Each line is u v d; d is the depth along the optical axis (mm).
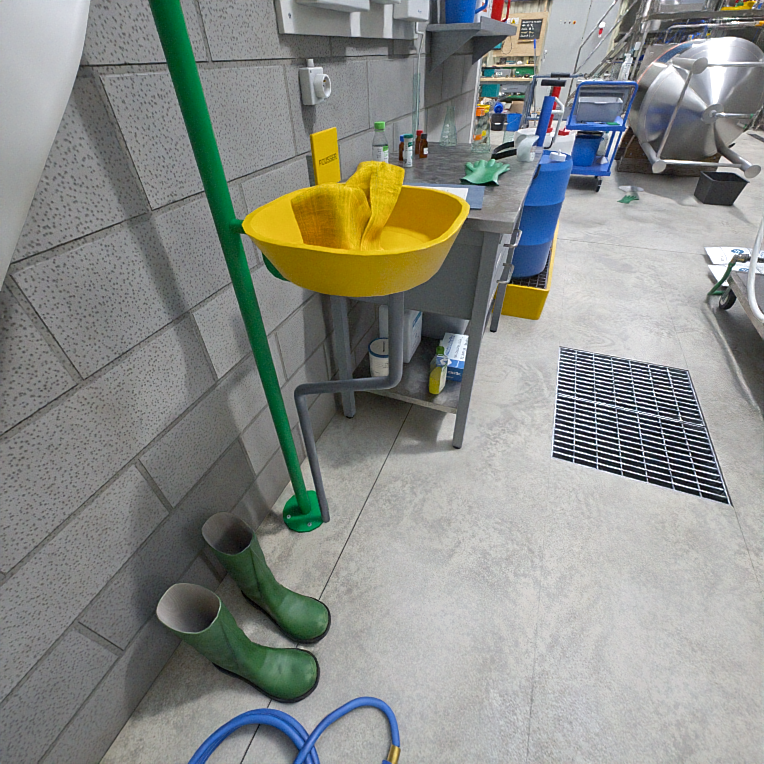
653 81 4103
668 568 1170
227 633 816
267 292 1047
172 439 851
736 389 1771
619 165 4863
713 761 853
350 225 512
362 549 1232
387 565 1192
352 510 1338
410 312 1481
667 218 3542
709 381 1816
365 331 1810
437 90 1983
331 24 1015
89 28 537
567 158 1951
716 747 870
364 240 576
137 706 942
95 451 688
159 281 730
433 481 1422
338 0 923
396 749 854
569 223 3489
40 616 664
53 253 558
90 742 830
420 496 1375
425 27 1648
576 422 1667
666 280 2606
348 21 1083
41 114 316
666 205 3831
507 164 1318
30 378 567
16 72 299
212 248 833
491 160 1350
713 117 3658
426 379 1558
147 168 659
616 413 1677
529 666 990
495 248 995
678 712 917
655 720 907
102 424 689
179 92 556
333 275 502
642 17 7666
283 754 874
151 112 643
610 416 1661
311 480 1435
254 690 963
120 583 808
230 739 895
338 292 532
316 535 1271
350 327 1633
